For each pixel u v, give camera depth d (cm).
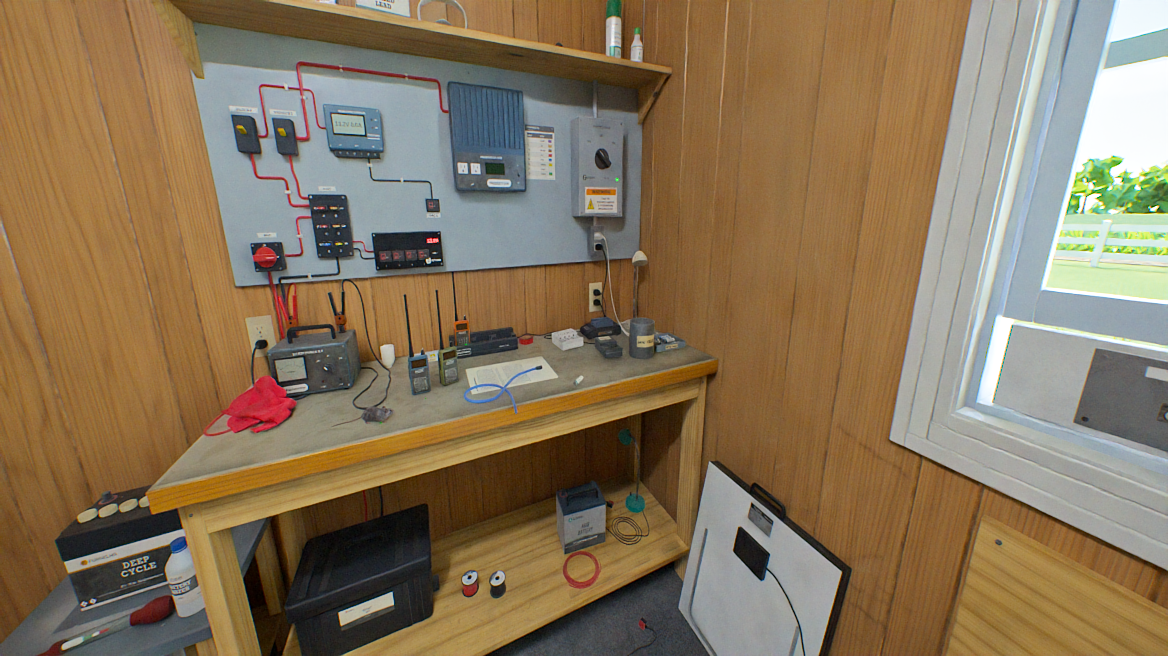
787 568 111.0
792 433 112.9
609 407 124.8
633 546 158.5
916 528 85.3
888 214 84.7
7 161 95.7
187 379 119.2
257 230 118.0
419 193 135.6
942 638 82.9
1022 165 68.6
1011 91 65.3
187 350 117.9
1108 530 59.5
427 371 113.8
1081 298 64.9
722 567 132.6
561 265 167.4
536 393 113.7
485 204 146.2
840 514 101.5
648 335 137.4
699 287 145.0
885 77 82.9
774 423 118.6
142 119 104.4
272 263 117.4
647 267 177.1
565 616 149.7
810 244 102.3
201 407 122.1
